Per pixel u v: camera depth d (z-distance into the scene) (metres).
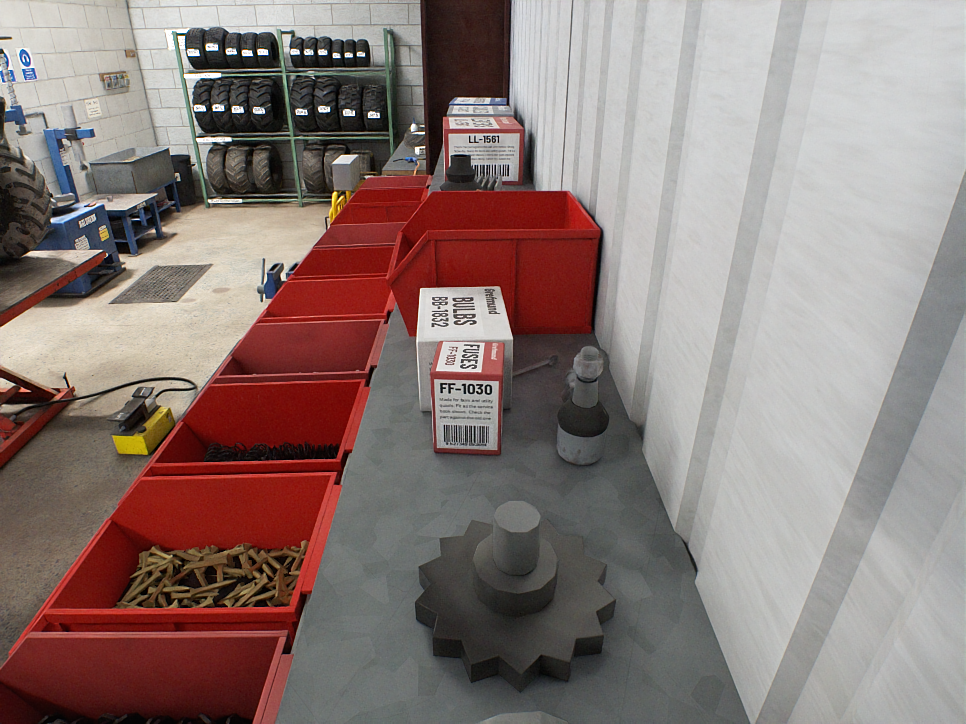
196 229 6.519
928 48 0.126
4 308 2.508
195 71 6.742
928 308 0.130
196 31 6.543
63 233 4.563
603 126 0.482
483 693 0.223
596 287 0.490
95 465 2.894
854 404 0.155
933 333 0.130
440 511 0.310
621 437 0.369
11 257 3.001
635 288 0.371
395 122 7.409
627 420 0.385
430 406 0.390
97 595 0.354
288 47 7.047
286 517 0.385
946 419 0.129
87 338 4.133
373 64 7.160
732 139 0.228
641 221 0.356
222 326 4.315
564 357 0.460
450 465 0.344
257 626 0.287
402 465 0.343
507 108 1.245
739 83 0.221
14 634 2.044
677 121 0.297
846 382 0.158
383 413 0.391
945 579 0.122
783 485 0.191
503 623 0.236
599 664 0.233
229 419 0.486
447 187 0.753
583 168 0.545
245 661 0.277
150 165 6.445
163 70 7.129
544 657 0.224
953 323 0.126
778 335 0.195
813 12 0.179
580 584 0.254
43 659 0.276
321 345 0.584
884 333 0.143
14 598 2.181
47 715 0.286
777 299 0.195
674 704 0.218
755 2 0.206
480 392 0.332
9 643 2.011
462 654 0.231
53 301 4.723
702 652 0.238
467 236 0.454
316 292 0.680
